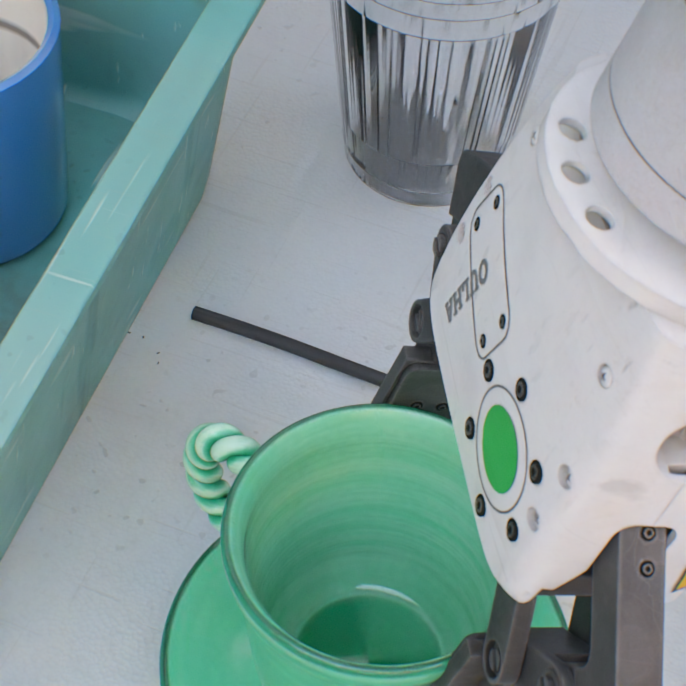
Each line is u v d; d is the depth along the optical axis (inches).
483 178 19.20
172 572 22.80
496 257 17.06
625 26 29.55
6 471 21.03
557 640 17.67
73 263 19.92
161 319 25.32
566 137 15.22
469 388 17.60
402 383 20.07
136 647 22.13
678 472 15.71
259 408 24.45
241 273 25.91
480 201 17.72
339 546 21.76
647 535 16.14
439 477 20.74
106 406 24.35
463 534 21.01
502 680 17.51
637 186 14.33
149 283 25.05
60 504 23.36
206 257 26.07
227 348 25.06
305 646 18.44
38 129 24.08
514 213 16.76
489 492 17.14
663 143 13.97
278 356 25.01
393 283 25.92
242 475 19.69
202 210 26.63
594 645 16.37
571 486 15.69
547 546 16.20
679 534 16.18
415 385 20.15
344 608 21.90
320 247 26.29
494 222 17.23
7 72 26.00
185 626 21.59
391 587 22.03
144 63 27.06
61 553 22.90
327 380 24.79
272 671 19.70
